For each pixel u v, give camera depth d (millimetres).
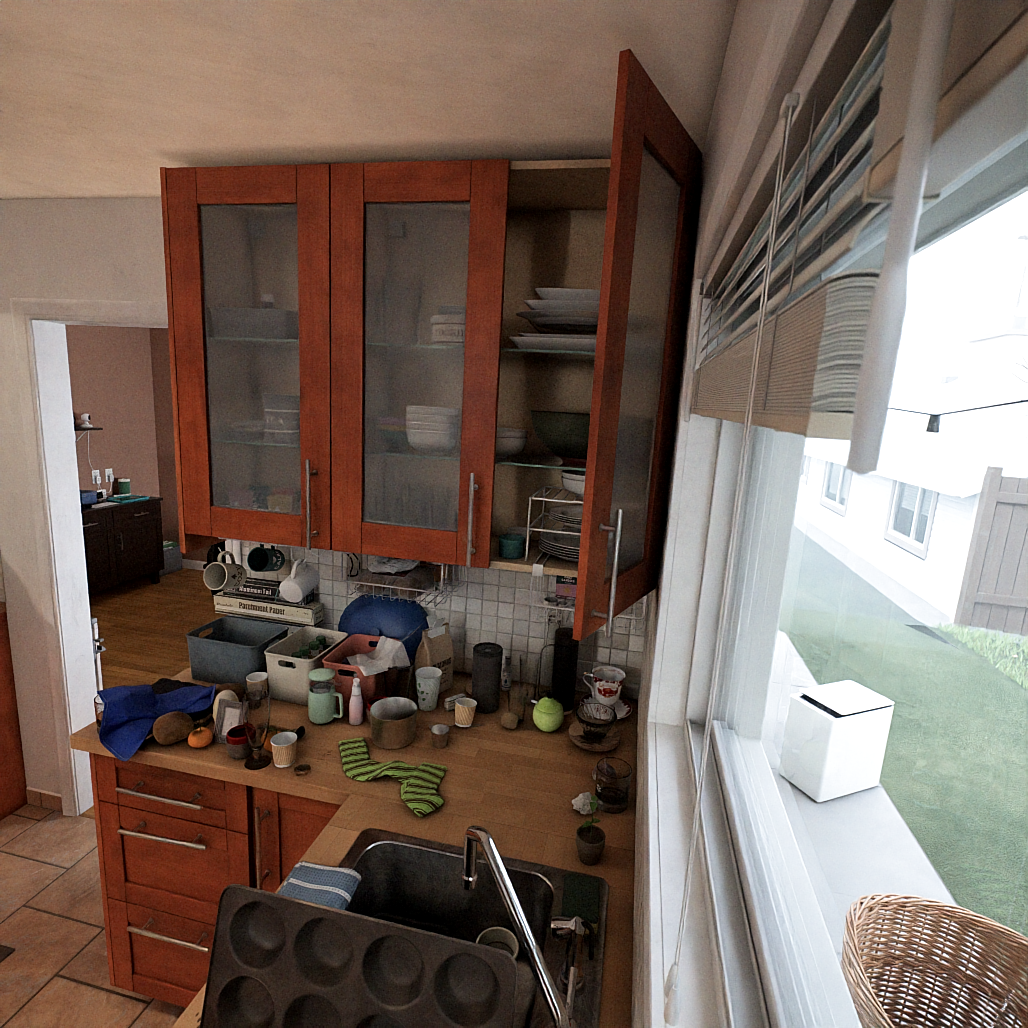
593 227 1641
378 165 1424
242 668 1770
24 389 2144
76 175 1753
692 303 967
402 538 1585
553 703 1645
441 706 1756
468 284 1428
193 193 1538
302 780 1387
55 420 2221
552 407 1753
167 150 1523
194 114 1311
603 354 1005
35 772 2500
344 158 1509
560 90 1122
